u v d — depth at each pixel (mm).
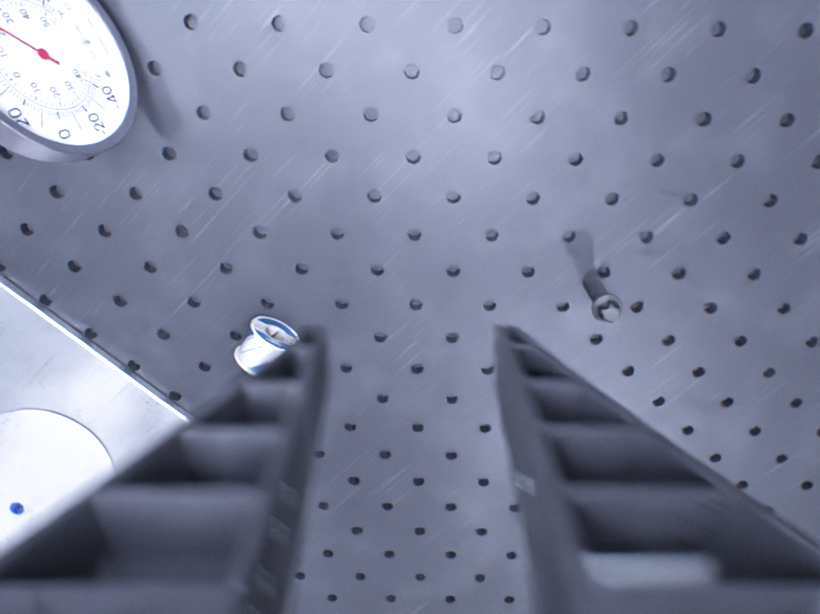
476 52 557
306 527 771
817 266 636
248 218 617
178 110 577
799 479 741
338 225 619
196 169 598
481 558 790
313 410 112
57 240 626
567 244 627
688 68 562
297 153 592
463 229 621
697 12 544
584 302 652
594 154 592
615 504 81
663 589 66
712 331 665
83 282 644
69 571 79
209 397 698
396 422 710
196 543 83
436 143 588
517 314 657
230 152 592
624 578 86
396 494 751
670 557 84
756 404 700
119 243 627
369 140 587
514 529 771
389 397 697
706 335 666
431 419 709
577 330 664
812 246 627
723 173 599
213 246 628
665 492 81
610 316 580
